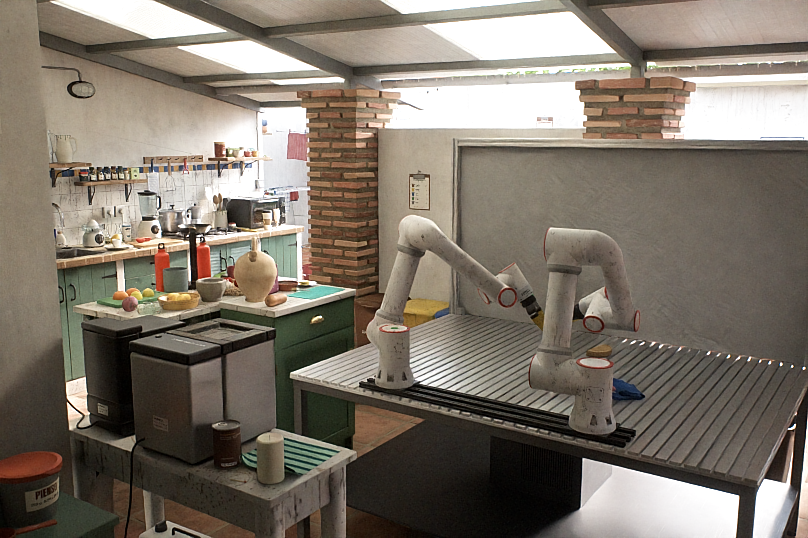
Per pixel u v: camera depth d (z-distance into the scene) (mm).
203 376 2012
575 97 9399
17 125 2052
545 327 2515
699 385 2967
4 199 2042
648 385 2969
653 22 3733
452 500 3136
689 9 3507
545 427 2514
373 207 5343
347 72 5243
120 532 3332
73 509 2043
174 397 2012
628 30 3893
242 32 4411
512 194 3887
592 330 2797
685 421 2626
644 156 3490
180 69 5956
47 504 1967
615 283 2548
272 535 1898
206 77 6077
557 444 2494
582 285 3746
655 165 3472
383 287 5428
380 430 4489
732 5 3402
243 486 1914
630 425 2556
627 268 3607
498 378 3045
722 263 3370
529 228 3859
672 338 3535
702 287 3427
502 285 2953
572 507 3080
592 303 2819
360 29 4201
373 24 4112
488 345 3522
